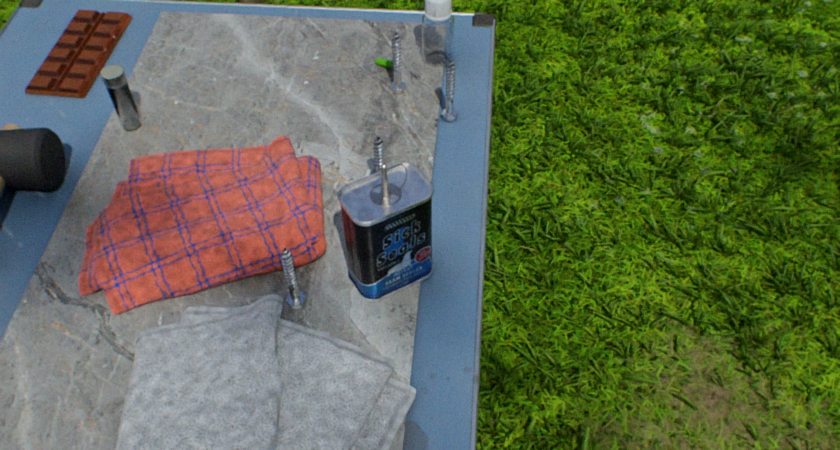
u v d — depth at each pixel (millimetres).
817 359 1396
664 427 1318
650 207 1622
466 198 797
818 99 1824
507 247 1560
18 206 796
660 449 1294
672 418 1328
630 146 1733
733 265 1527
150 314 711
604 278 1511
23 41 965
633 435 1310
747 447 1295
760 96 1832
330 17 989
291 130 859
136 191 774
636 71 1892
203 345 663
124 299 705
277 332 671
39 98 899
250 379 630
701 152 1720
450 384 666
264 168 783
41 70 915
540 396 1356
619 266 1528
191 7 1005
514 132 1764
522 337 1430
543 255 1547
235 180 772
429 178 812
